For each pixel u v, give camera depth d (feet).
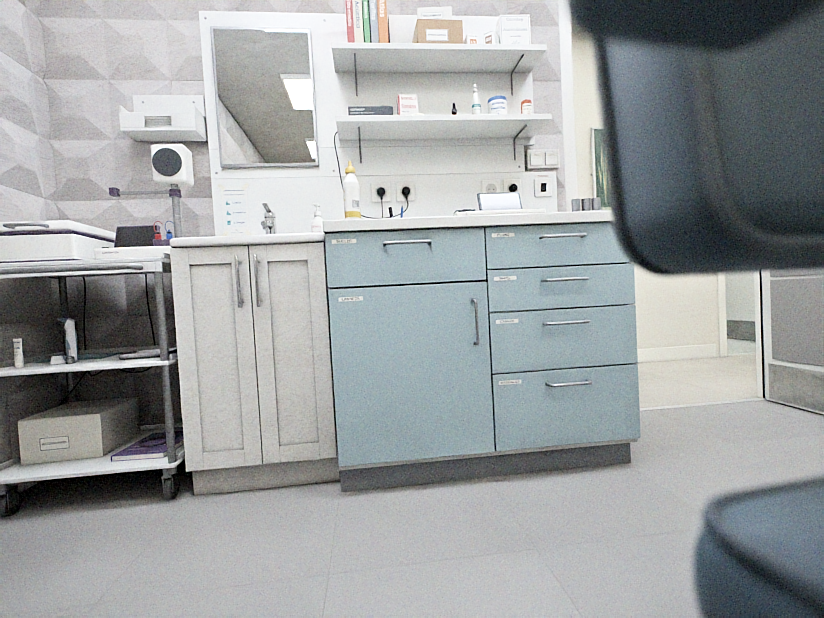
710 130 0.636
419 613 2.751
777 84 0.648
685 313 11.290
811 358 6.283
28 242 4.509
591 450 4.845
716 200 0.630
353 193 4.388
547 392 4.552
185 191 5.937
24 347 5.063
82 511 4.449
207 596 3.027
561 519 3.777
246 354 4.532
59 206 5.769
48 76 5.730
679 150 0.681
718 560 0.586
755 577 0.538
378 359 4.343
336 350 4.294
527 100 5.852
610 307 4.604
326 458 4.819
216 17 5.791
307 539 3.678
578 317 4.567
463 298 4.423
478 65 5.995
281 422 4.618
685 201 0.676
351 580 3.109
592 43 0.873
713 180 0.631
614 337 4.618
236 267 4.358
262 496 4.552
